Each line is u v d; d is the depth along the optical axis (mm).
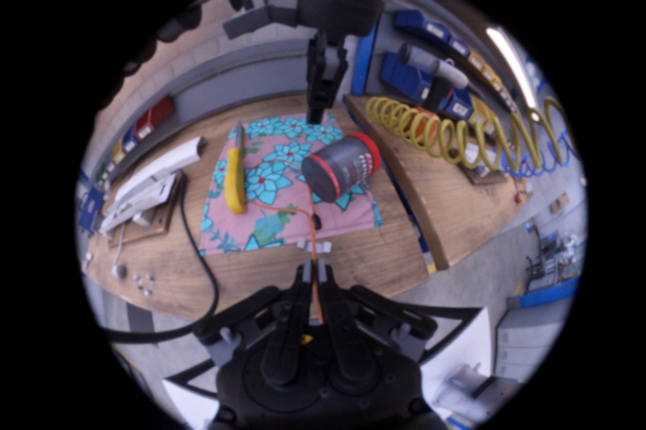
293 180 234
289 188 227
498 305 831
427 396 121
